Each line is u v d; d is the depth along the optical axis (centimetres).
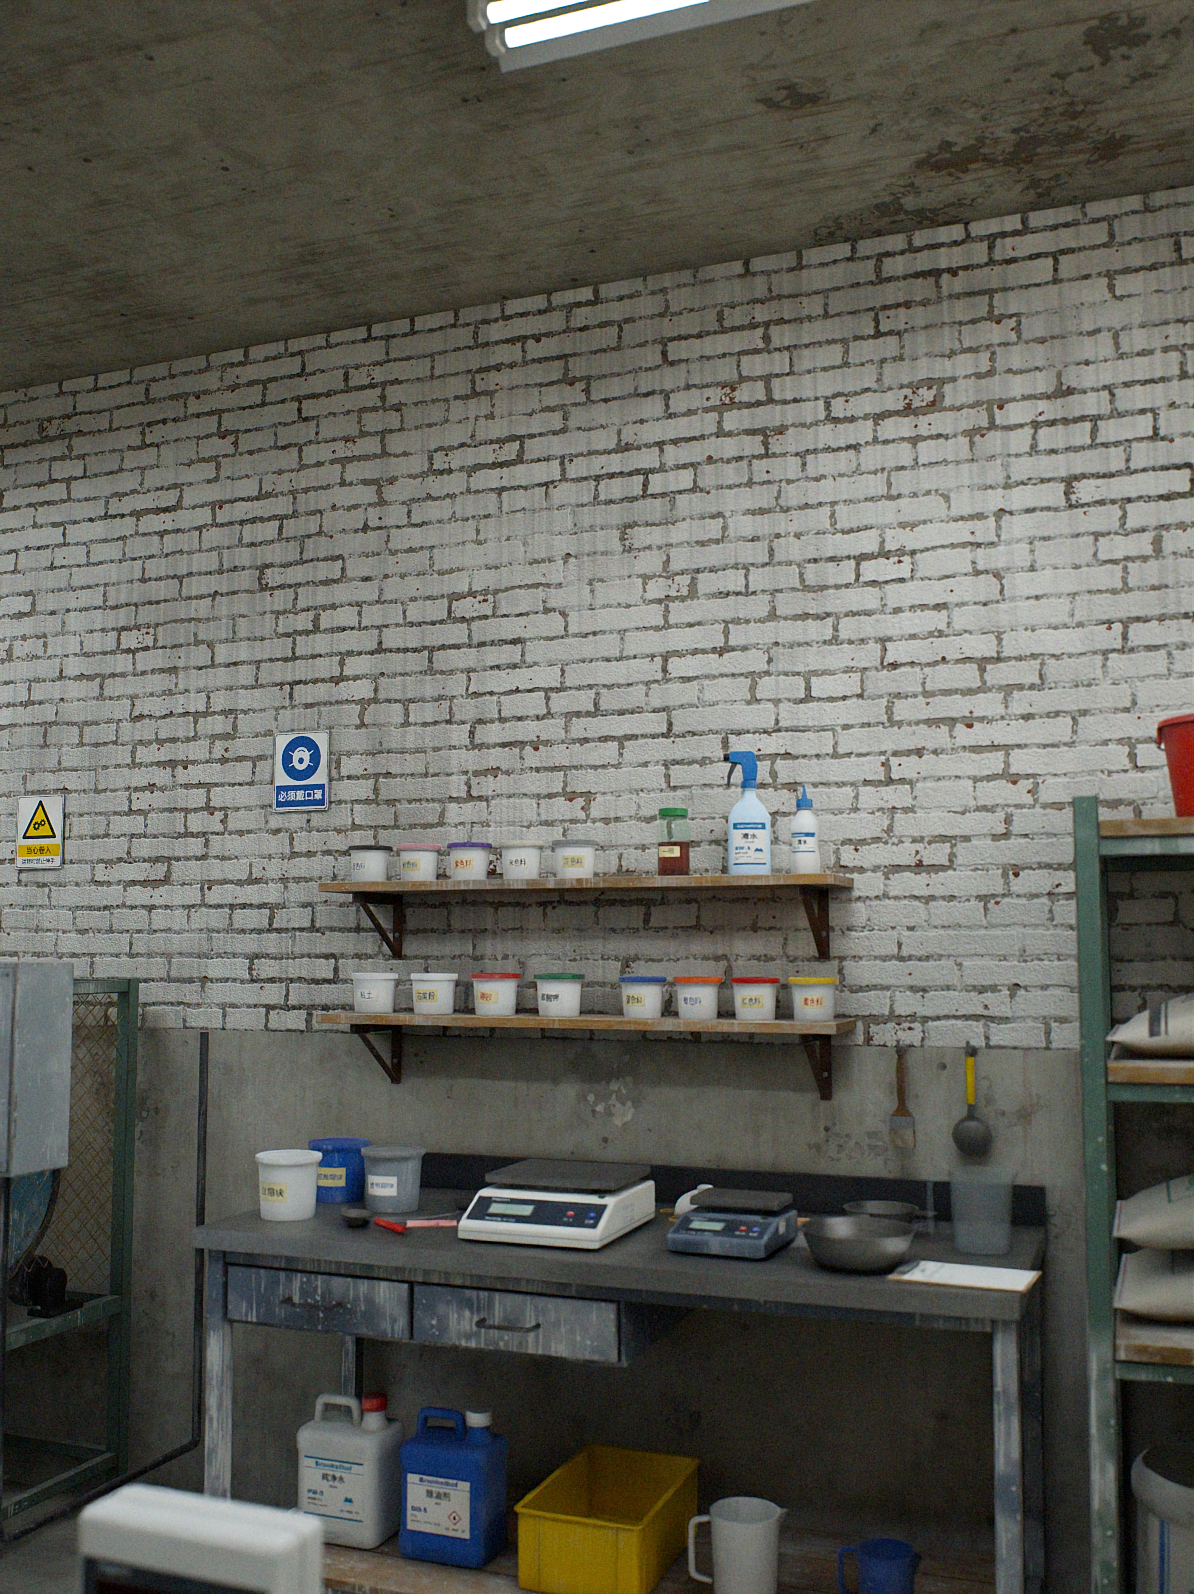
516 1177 282.3
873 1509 295.8
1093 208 305.8
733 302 333.5
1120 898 290.7
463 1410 330.5
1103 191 301.0
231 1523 138.5
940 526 311.2
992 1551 286.7
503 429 352.0
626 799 331.1
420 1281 272.9
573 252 329.5
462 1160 334.5
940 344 315.0
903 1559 249.7
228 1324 288.7
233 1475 350.5
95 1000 370.2
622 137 281.9
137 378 394.8
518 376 351.9
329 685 362.7
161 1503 143.4
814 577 320.2
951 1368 293.1
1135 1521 277.8
